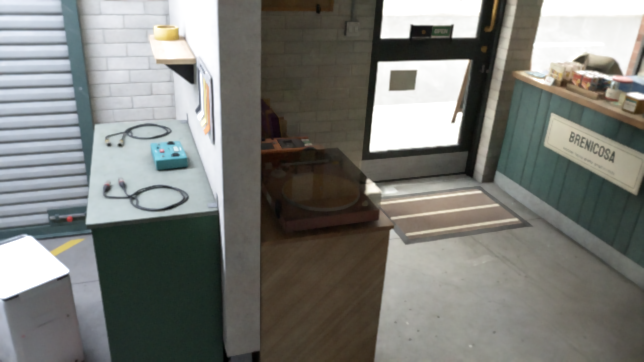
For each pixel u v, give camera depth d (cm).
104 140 225.9
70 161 307.8
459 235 349.7
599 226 329.0
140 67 304.9
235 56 149.7
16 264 216.6
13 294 199.6
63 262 299.3
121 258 173.2
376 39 363.1
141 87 309.7
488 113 408.0
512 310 282.2
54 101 292.6
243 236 175.4
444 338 259.8
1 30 270.8
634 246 306.7
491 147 413.8
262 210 199.0
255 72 153.5
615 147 311.1
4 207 307.2
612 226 319.5
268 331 196.7
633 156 300.4
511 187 403.2
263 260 182.7
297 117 349.8
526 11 372.6
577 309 285.9
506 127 402.5
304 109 349.0
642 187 298.0
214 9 146.9
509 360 248.6
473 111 414.7
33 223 315.9
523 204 392.3
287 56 330.3
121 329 184.5
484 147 416.8
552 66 357.8
